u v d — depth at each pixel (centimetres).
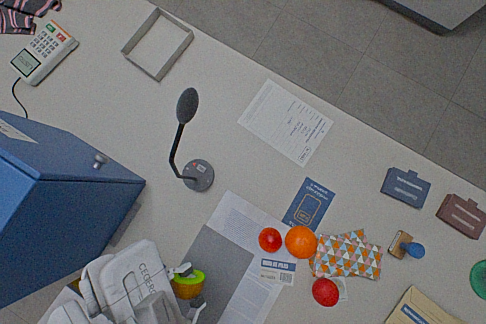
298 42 139.7
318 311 52.1
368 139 56.5
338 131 56.8
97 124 57.7
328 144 56.5
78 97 58.6
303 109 57.5
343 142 56.5
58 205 31.7
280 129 57.0
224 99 58.1
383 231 54.0
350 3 142.3
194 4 143.4
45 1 60.0
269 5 142.8
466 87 135.4
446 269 52.8
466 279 52.6
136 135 57.3
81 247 43.8
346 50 138.8
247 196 55.2
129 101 58.3
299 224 54.3
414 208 54.5
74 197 33.8
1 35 60.8
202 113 57.7
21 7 59.4
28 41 60.5
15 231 27.3
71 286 60.3
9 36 60.7
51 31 57.1
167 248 54.0
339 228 54.2
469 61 137.2
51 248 35.4
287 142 56.6
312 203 54.8
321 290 48.4
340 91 135.9
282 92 58.1
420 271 52.9
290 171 55.8
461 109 133.9
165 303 23.9
